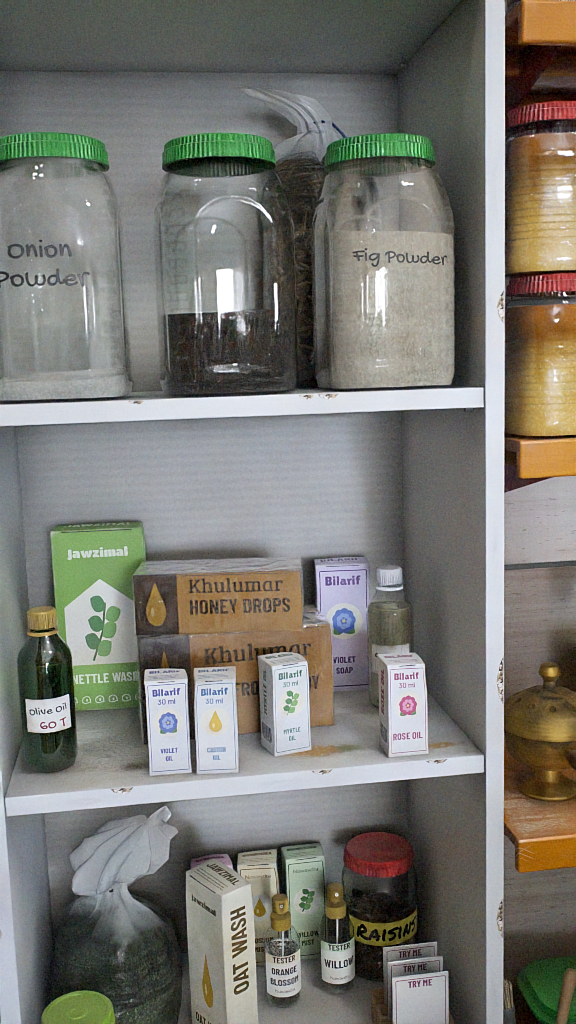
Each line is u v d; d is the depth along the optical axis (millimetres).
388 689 950
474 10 882
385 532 1214
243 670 1021
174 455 1163
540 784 1074
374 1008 1100
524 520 1247
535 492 1244
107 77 1093
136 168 1111
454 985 1105
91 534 1090
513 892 1321
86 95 1092
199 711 927
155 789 917
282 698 967
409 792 1257
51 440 1141
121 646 1111
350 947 1157
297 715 975
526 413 937
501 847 974
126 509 1164
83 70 1085
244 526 1188
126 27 951
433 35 1000
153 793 918
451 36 946
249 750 990
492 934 987
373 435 1194
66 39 980
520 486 1025
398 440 1200
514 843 988
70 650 1106
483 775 968
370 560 1217
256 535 1192
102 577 1097
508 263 933
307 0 895
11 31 952
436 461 1067
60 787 917
